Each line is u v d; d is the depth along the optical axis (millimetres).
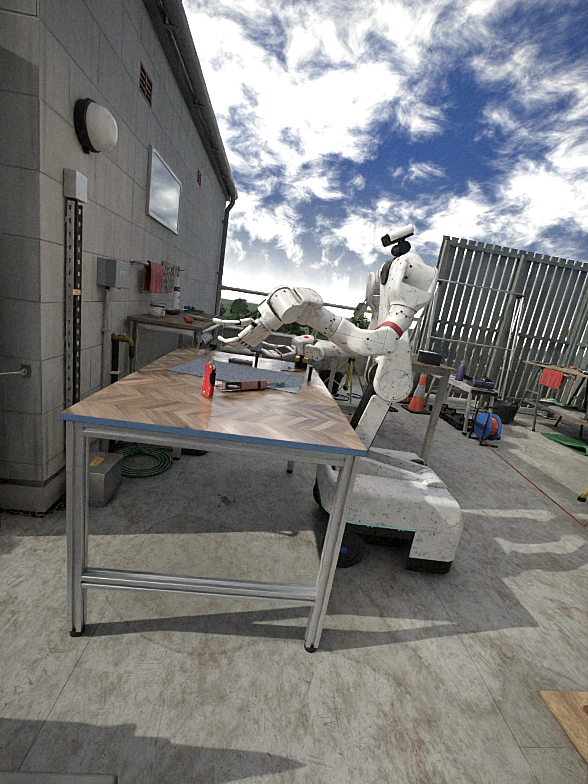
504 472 2869
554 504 2434
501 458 3189
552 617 1416
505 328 4854
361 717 956
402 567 1571
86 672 956
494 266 4723
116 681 947
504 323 4836
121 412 926
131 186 1988
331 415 1198
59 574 1249
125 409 951
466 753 910
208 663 1033
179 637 1096
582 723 1014
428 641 1221
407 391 1455
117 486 1793
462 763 887
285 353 1839
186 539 1528
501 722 997
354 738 905
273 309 1146
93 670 964
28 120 1185
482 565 1670
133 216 2074
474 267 4709
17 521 1468
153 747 823
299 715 937
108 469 1653
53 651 995
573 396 4566
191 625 1141
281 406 1208
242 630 1153
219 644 1094
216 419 987
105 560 1344
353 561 1491
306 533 1700
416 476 1569
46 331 1392
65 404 1608
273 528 1697
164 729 861
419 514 1428
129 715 877
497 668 1160
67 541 962
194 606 1212
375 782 824
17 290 1317
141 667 992
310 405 1277
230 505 1825
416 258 1265
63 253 1433
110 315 1951
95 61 1463
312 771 826
